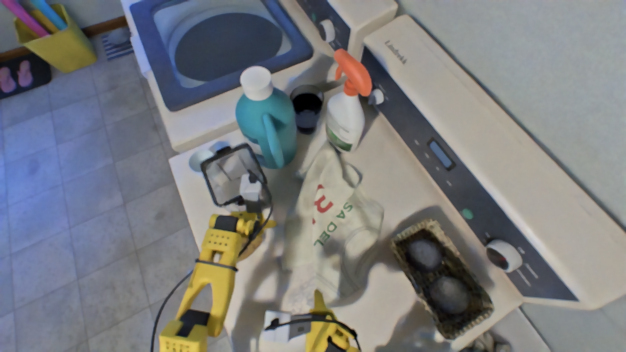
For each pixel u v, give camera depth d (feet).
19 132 5.715
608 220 1.460
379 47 2.078
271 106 1.569
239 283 1.827
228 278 1.190
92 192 5.178
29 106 5.997
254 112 1.567
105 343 4.163
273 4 2.915
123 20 6.978
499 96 2.098
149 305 4.387
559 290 1.473
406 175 2.175
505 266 1.653
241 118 1.636
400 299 1.798
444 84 1.876
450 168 1.846
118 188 5.218
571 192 1.526
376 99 2.212
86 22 6.656
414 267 1.751
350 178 2.111
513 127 1.705
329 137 2.230
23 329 4.227
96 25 6.790
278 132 1.674
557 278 1.450
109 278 4.548
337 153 2.252
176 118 2.379
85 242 4.789
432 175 2.079
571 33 1.534
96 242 4.791
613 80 1.460
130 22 2.884
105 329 4.240
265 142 1.733
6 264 4.622
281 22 2.797
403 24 2.095
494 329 3.374
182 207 5.075
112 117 5.900
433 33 2.405
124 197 5.144
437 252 1.702
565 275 1.425
